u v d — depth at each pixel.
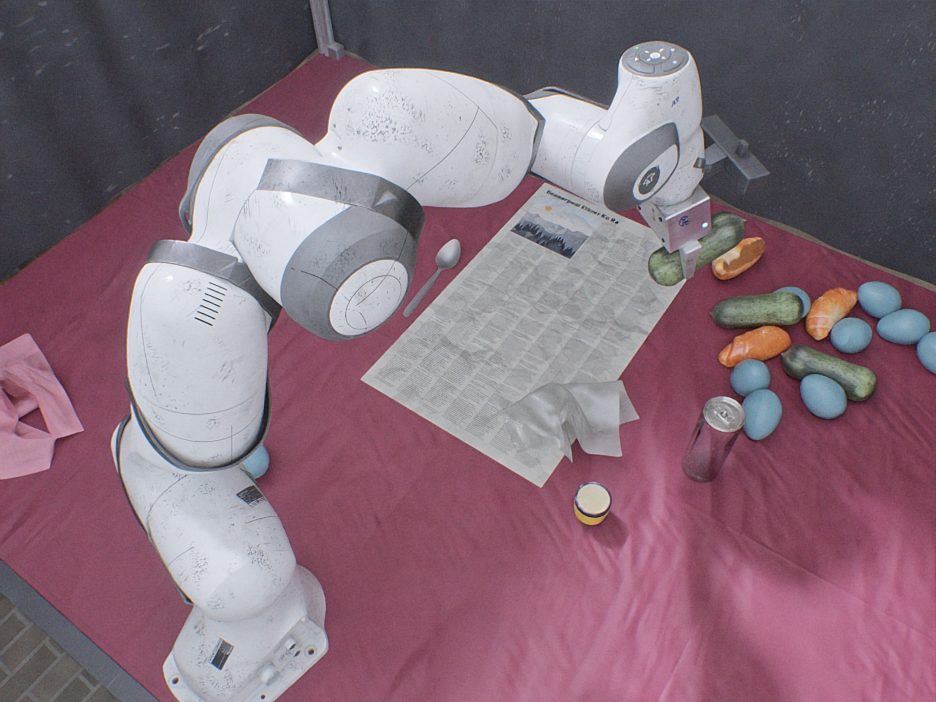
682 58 0.784
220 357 0.571
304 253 0.525
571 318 1.325
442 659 0.990
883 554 1.062
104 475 1.159
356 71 1.780
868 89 1.193
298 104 1.708
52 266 1.424
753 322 1.256
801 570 1.051
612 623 1.013
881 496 1.114
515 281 1.379
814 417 1.197
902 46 1.119
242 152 0.577
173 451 0.626
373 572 1.061
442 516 1.110
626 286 1.367
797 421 1.194
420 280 1.385
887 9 1.097
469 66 1.634
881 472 1.138
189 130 1.608
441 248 1.415
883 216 1.316
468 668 0.983
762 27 1.221
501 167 0.632
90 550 1.087
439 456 1.169
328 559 1.074
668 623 1.012
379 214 0.542
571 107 0.836
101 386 1.258
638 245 1.427
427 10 1.588
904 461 1.148
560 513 1.109
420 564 1.067
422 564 1.067
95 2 1.314
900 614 1.011
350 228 0.528
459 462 1.162
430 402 1.227
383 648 1.000
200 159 0.597
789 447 1.166
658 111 0.792
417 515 1.111
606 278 1.379
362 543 1.087
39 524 1.112
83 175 1.449
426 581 1.053
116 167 1.509
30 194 1.372
